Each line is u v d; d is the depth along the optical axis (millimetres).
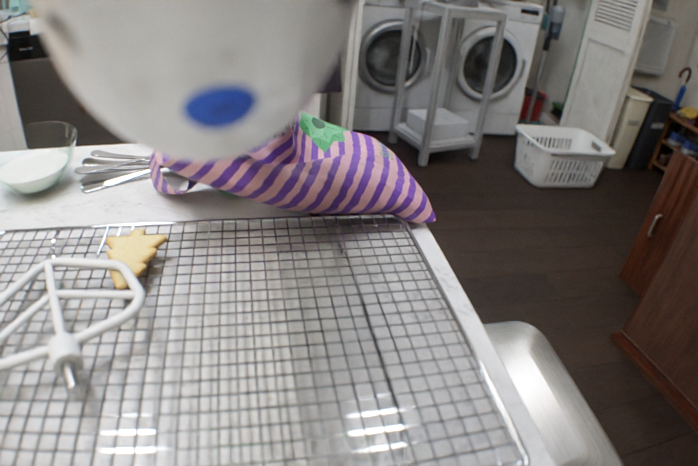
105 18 86
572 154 2558
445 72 3008
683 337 1336
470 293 1839
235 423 288
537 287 1898
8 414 267
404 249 464
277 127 146
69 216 469
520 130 2725
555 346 1614
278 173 427
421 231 493
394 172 487
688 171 1482
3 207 475
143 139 134
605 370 1521
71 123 1989
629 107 2789
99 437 266
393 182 476
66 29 99
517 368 685
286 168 436
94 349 325
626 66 2528
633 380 1482
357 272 428
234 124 130
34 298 361
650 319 1465
